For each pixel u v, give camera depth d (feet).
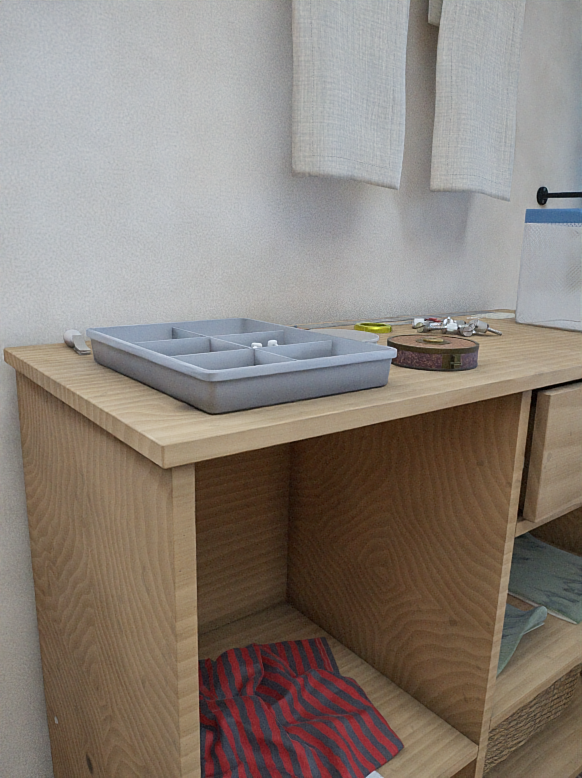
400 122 3.070
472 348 2.142
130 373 1.879
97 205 2.583
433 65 3.575
